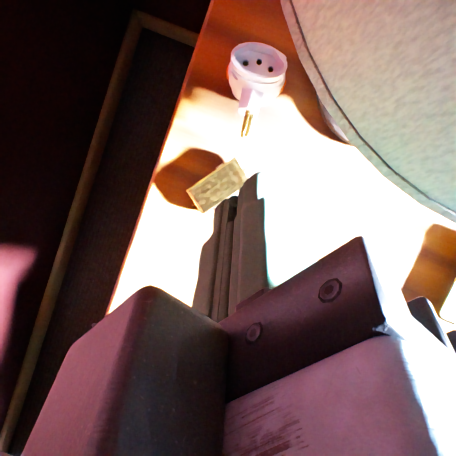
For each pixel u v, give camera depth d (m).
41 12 0.634
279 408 0.053
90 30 0.805
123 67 1.008
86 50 0.819
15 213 0.777
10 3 0.560
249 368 0.064
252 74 0.254
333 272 0.062
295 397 0.052
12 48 0.598
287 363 0.058
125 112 1.068
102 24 0.846
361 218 0.346
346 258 0.062
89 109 0.933
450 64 0.082
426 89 0.091
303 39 0.120
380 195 0.343
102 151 1.075
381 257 0.064
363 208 0.344
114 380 0.051
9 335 0.951
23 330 1.023
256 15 0.323
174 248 0.351
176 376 0.058
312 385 0.051
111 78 0.989
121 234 1.115
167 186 0.343
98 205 1.104
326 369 0.051
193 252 0.351
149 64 1.050
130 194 1.099
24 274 0.912
